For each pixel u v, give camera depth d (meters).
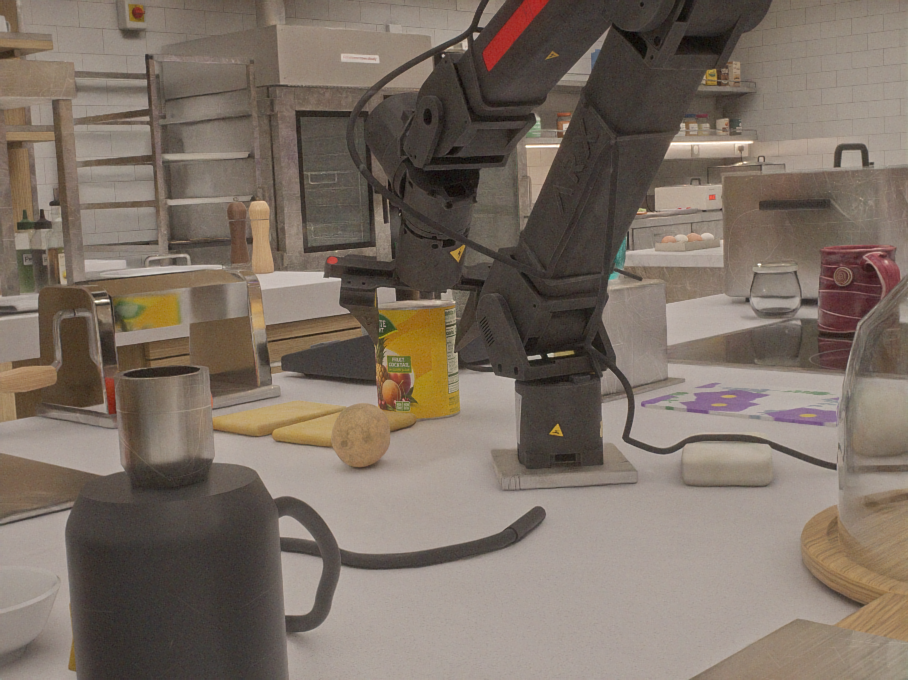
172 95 5.203
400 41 5.175
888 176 1.838
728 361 1.392
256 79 4.828
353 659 0.573
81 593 0.420
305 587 0.681
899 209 1.869
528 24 0.853
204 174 5.119
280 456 1.021
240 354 1.322
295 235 4.862
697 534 0.745
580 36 0.853
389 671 0.557
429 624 0.614
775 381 1.265
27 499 0.887
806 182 1.908
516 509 0.821
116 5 5.109
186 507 0.412
